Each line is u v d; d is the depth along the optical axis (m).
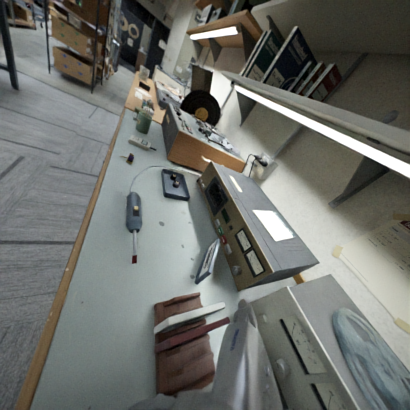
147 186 0.462
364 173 0.387
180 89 1.946
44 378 0.159
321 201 0.537
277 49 0.642
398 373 0.274
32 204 0.994
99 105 2.539
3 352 0.587
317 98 0.456
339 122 0.334
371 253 0.414
